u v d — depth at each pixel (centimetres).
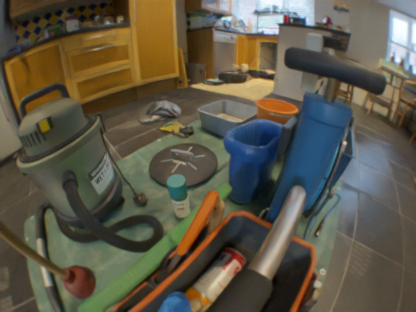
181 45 235.3
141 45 141.4
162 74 177.8
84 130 34.4
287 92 173.2
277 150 42.8
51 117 26.8
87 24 93.8
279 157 77.1
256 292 7.7
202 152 76.6
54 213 43.7
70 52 92.4
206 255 27.1
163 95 180.9
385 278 20.6
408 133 117.6
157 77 174.5
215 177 66.8
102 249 38.9
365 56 157.1
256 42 241.0
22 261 25.0
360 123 123.5
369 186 55.1
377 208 44.0
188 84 230.7
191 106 141.6
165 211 53.0
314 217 45.3
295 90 164.8
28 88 75.4
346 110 12.6
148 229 46.8
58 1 63.1
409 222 31.7
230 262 30.6
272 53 282.0
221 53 230.5
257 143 62.6
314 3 167.4
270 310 20.1
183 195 43.8
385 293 16.6
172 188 41.2
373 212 43.1
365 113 158.7
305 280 16.4
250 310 6.8
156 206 54.6
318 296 12.2
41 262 17.6
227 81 220.2
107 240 27.7
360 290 22.1
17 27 53.7
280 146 41.5
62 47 84.2
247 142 56.5
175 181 42.6
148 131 103.6
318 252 36.6
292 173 20.2
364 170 64.9
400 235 29.7
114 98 152.9
